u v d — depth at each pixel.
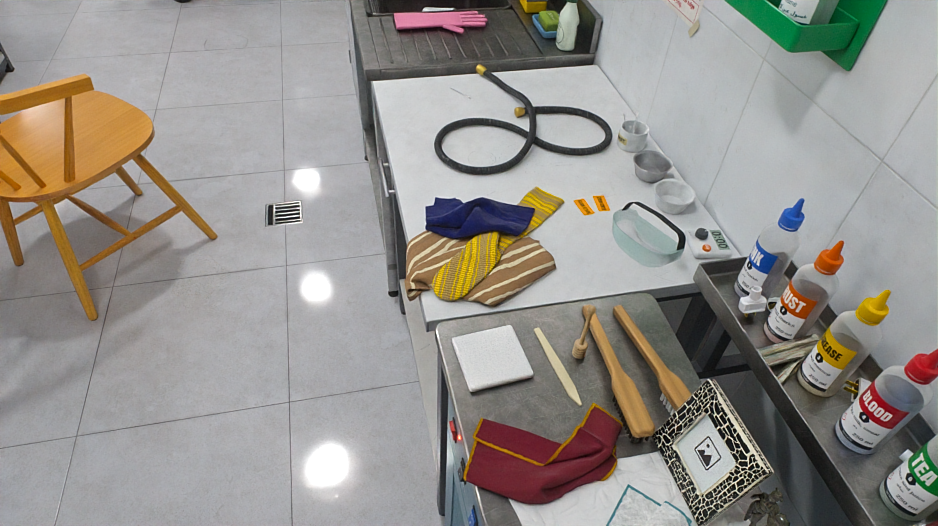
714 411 0.746
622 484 0.796
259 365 2.007
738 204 1.164
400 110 1.484
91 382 1.938
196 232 2.438
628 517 0.764
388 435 1.849
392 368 2.019
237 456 1.783
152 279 2.253
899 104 0.805
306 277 2.290
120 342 2.050
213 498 1.694
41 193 1.818
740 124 1.127
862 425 0.761
